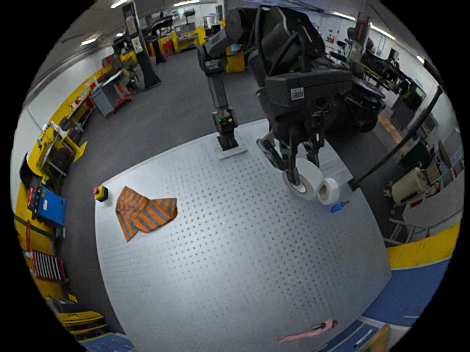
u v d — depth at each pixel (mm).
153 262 412
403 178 947
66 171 1713
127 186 558
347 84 104
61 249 841
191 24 3949
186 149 647
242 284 386
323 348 242
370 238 410
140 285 358
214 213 504
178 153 638
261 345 250
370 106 1059
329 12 1936
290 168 209
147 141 1814
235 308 342
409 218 933
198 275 400
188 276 396
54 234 924
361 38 856
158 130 1910
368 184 1398
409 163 1205
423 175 596
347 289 325
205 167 596
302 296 347
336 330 227
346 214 477
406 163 1285
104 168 1633
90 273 849
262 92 161
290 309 326
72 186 1495
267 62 128
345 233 440
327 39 3635
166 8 2304
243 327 301
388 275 289
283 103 103
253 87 2418
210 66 380
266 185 551
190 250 441
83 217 1229
